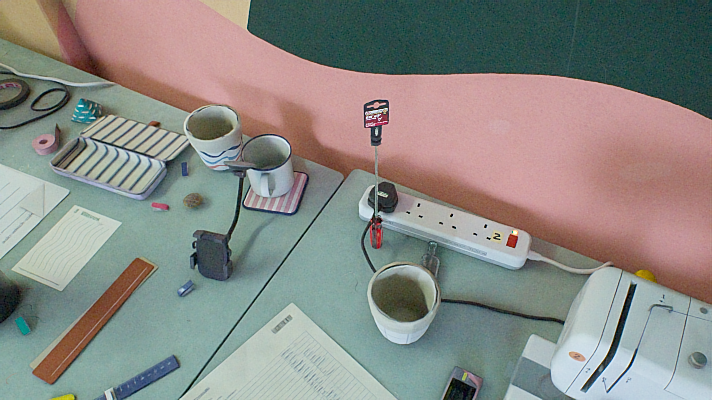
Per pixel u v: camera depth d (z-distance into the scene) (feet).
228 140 3.179
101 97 3.892
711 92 2.161
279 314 2.781
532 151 2.802
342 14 2.781
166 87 4.096
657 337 1.646
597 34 2.215
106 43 4.074
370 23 2.734
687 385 1.566
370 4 2.653
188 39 3.553
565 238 3.134
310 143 3.699
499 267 2.926
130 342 2.715
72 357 2.665
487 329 2.705
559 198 2.940
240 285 2.900
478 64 2.591
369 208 3.057
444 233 2.937
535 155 2.811
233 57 3.456
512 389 2.231
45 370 2.629
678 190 2.546
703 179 2.445
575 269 2.858
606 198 2.784
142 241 3.097
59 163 3.467
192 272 2.959
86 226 3.171
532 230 3.223
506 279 2.879
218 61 3.561
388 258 2.980
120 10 3.697
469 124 2.881
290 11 2.942
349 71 3.040
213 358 2.650
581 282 2.857
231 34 3.311
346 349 2.659
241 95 3.700
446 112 2.901
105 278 2.951
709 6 1.956
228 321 2.771
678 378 1.575
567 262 2.935
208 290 2.886
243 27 3.214
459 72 2.677
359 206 3.085
